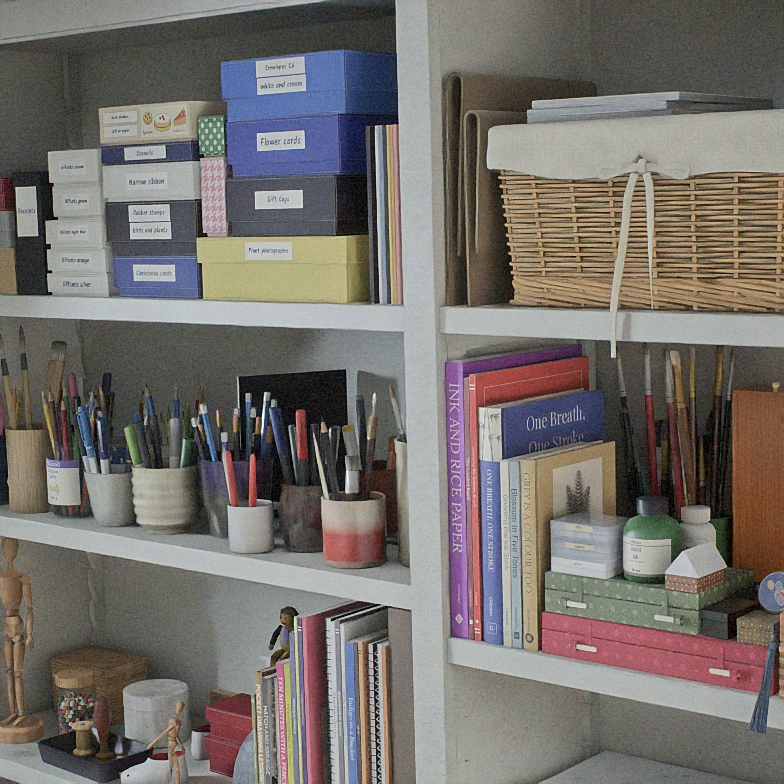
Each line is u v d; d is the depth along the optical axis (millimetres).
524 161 1632
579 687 1651
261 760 1980
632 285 1584
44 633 2518
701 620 1574
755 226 1491
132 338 2482
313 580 1875
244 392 2140
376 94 1836
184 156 1957
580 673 1649
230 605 2406
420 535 1757
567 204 1614
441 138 1704
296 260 1855
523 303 1678
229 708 2205
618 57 1888
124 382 2505
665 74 1851
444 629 1753
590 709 1986
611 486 1783
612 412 1945
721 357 1755
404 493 1852
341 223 1833
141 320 2017
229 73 1897
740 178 1495
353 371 2202
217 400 2377
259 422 2024
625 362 1926
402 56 1703
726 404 1761
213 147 1934
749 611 1575
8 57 2408
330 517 1867
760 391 1679
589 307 1645
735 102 1650
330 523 1868
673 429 1718
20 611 2480
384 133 1763
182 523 2077
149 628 2529
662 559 1605
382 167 1765
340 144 1806
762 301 1498
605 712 1997
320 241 1828
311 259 1840
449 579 1755
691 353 1768
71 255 2109
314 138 1826
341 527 1860
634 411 1925
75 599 2561
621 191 1579
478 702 1828
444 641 1755
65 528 2157
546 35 1860
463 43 1744
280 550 1976
